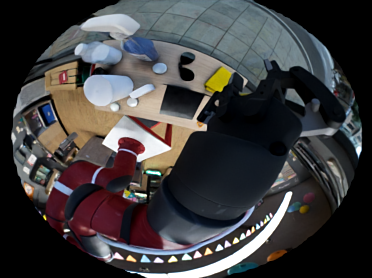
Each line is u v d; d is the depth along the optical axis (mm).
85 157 716
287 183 2024
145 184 2290
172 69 193
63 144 602
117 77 129
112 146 484
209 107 100
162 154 1843
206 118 106
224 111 58
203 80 232
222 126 66
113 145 477
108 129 1142
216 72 199
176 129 1342
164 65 167
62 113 538
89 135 1145
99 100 130
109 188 169
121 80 143
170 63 175
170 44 118
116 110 251
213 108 102
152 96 259
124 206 54
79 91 487
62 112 525
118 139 440
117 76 131
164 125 1257
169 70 195
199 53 151
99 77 83
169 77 215
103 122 1017
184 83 237
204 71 205
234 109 60
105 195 54
